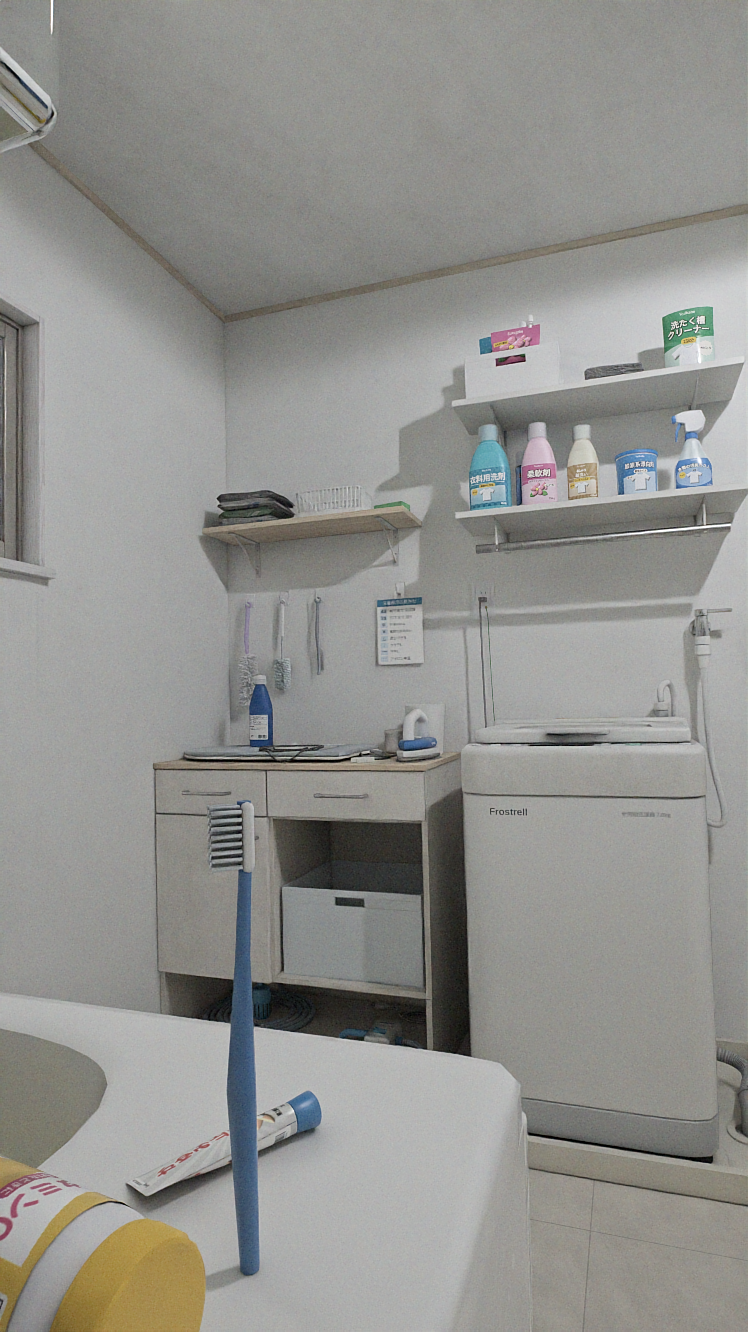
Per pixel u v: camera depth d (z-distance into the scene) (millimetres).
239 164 1912
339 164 1922
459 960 2212
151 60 1592
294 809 2030
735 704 2088
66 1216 231
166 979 2168
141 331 2204
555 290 2293
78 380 1936
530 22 1524
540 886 1650
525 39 1564
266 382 2610
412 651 2387
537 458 2084
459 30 1539
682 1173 1501
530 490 2084
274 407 2596
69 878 1837
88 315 1982
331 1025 2218
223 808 286
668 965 1559
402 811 1930
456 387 2385
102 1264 214
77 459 1922
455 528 2369
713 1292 1252
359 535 2475
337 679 2482
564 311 2282
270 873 2068
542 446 2086
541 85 1685
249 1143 281
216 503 2578
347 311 2518
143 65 1604
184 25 1511
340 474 2505
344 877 2401
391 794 1942
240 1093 280
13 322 1791
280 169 1935
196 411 2477
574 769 1632
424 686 2384
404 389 2442
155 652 2211
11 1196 241
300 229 2185
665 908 1565
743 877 2066
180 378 2393
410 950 1955
